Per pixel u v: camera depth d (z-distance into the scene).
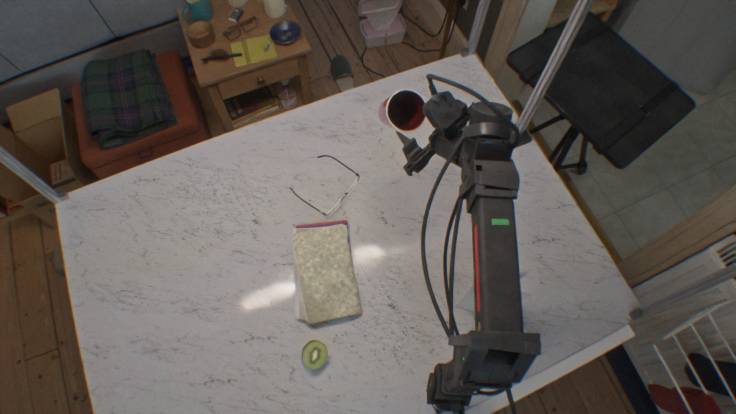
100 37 1.856
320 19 2.382
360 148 1.182
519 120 1.134
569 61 1.444
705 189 1.970
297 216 1.105
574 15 0.820
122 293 1.027
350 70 2.169
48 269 1.824
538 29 1.750
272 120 1.218
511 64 1.434
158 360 0.966
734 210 1.066
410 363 0.966
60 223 1.098
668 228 1.892
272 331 0.994
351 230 1.090
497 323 0.554
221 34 1.611
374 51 2.288
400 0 2.193
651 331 1.366
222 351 0.976
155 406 0.927
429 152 0.784
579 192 1.963
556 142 2.068
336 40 2.319
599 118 1.352
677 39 1.969
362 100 1.244
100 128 1.498
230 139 1.195
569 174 2.000
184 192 1.132
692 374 1.151
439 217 1.103
